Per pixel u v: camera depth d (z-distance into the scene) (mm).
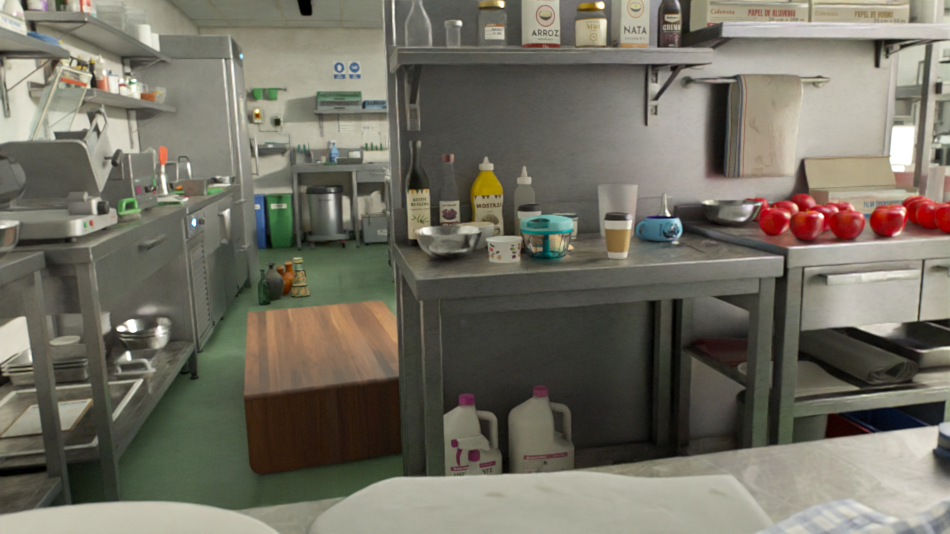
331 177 8343
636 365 2241
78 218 2159
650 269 1562
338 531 464
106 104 4439
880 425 2321
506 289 1502
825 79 2127
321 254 7394
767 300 1650
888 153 2293
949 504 412
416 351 2024
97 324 2118
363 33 8137
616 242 1616
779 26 1883
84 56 4121
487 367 2139
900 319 1736
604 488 512
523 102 2021
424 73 1951
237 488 2368
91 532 411
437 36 1941
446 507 490
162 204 3448
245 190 5500
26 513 423
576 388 2212
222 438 2778
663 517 471
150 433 2844
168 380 2931
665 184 2154
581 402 2224
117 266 2340
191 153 5247
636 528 458
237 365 3702
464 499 500
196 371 3487
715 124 2153
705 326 2267
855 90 2230
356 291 5493
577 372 2203
